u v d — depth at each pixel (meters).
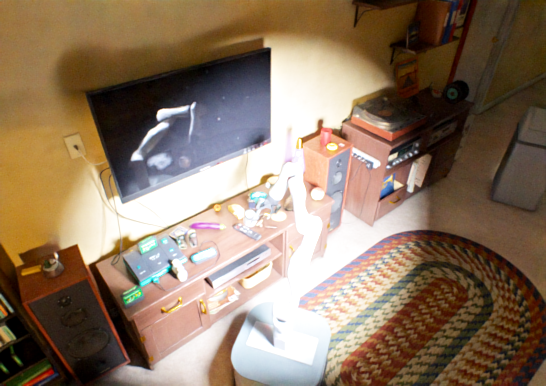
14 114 1.512
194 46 1.864
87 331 1.849
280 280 2.657
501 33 4.148
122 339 2.297
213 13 1.842
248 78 2.015
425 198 3.389
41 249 1.872
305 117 2.664
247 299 2.434
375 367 2.154
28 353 1.922
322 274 2.699
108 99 1.595
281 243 2.391
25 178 1.659
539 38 4.830
